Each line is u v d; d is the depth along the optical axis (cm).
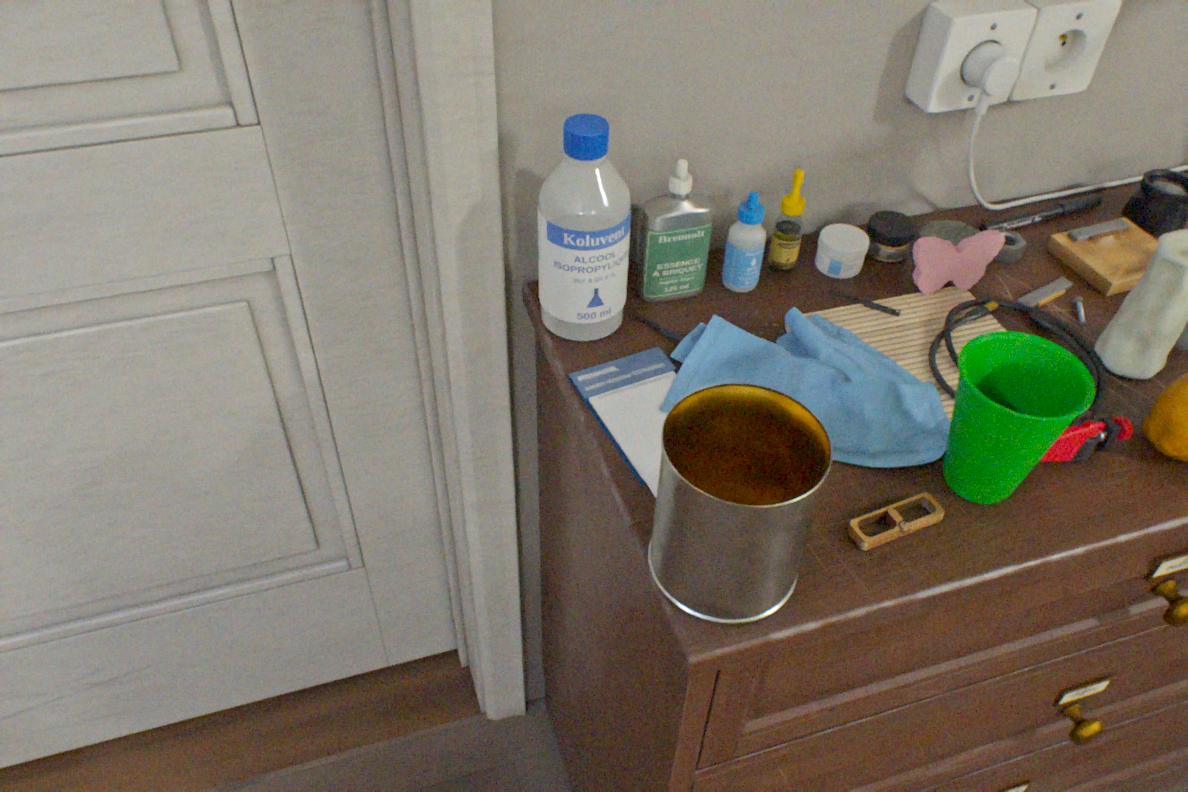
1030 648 78.3
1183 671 95.5
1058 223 93.6
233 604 119.4
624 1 70.5
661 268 80.5
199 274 87.2
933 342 78.5
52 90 73.8
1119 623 80.5
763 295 84.2
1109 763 110.6
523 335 89.6
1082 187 97.6
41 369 89.2
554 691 124.6
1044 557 64.3
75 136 75.6
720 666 59.6
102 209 80.1
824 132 84.5
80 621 113.9
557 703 124.1
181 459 101.7
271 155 81.5
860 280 86.1
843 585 62.2
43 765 128.5
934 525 66.0
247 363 96.0
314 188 84.7
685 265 81.0
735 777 77.1
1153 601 81.2
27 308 84.2
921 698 78.0
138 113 77.0
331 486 111.0
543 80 72.8
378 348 99.1
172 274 86.4
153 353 91.8
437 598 131.8
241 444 102.9
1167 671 93.9
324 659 133.3
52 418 93.2
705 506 53.0
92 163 77.3
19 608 109.2
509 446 96.5
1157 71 91.9
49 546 104.3
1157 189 90.7
